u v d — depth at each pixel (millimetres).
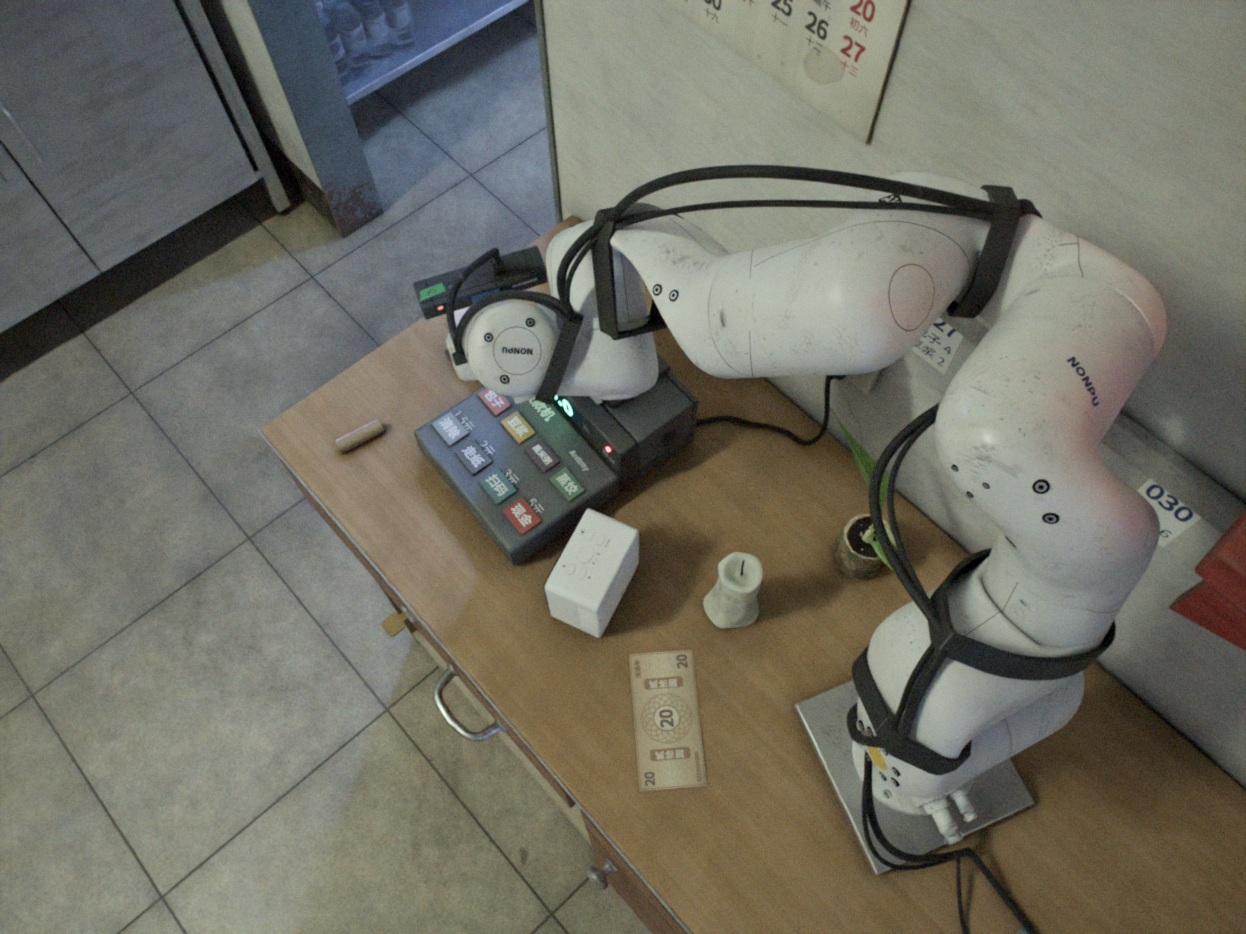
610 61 1042
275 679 1904
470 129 2594
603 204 1259
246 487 2098
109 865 1746
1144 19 583
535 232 2430
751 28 837
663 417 1070
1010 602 602
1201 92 584
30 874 1739
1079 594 557
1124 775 989
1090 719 1015
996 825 966
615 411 1073
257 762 1831
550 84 1169
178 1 1906
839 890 938
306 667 1915
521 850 1760
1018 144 708
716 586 1008
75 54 1816
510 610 1069
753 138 938
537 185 2502
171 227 2224
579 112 1159
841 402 1118
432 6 2566
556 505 1073
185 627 1952
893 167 819
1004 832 963
